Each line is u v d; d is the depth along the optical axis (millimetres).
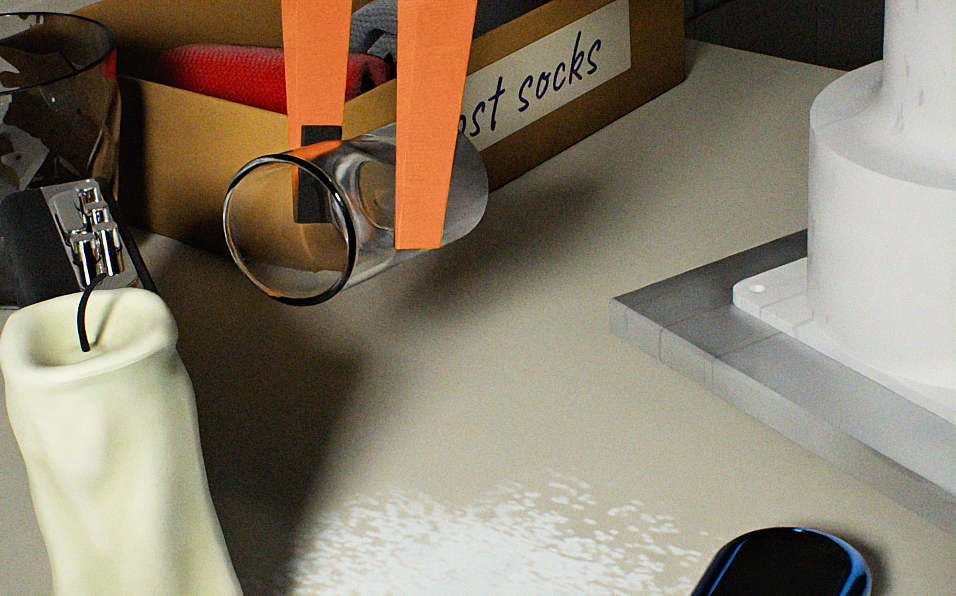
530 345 694
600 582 569
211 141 746
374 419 657
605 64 846
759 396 633
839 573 537
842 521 588
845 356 637
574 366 679
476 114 784
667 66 886
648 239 762
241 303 736
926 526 583
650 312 679
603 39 840
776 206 781
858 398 621
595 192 803
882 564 568
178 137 757
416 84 557
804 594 530
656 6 866
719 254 747
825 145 616
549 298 724
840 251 623
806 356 646
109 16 848
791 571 539
